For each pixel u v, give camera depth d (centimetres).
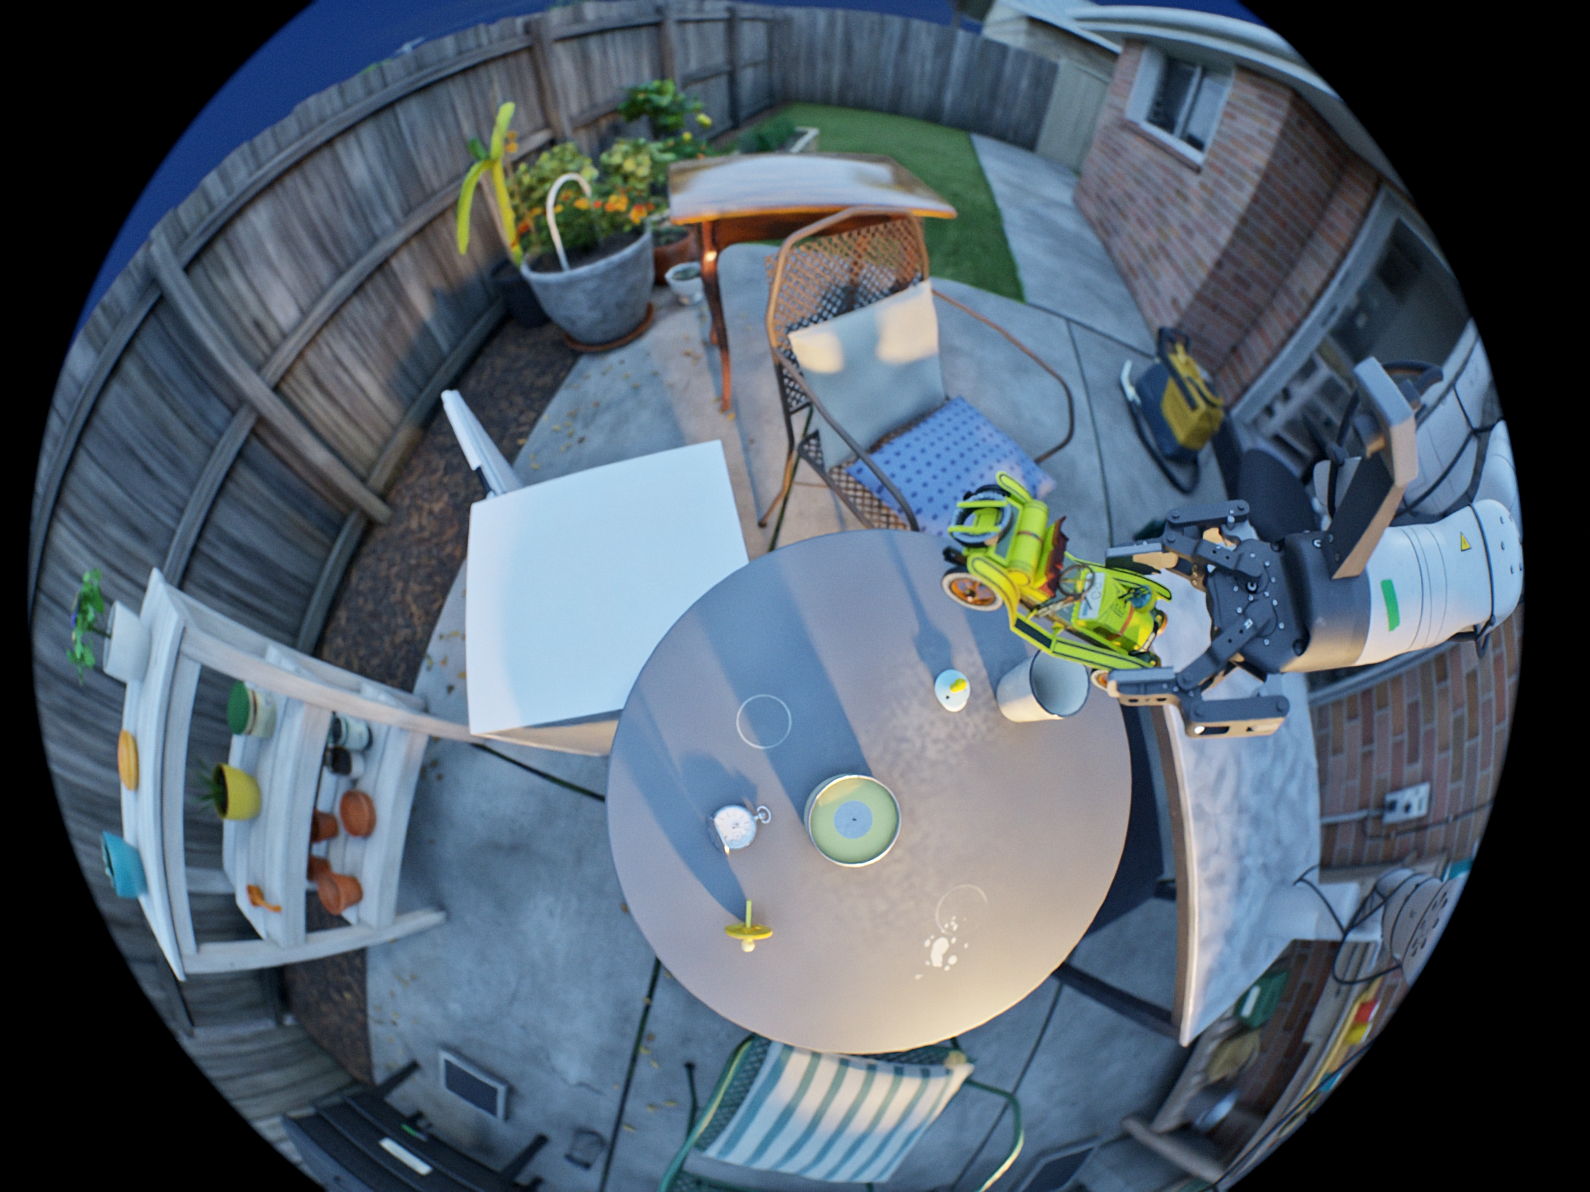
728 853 40.8
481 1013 80.5
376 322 110.5
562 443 151.3
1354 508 8.6
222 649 33.5
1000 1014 84.5
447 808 105.3
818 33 279.4
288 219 49.7
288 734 49.8
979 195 258.8
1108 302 203.4
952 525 23.2
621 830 45.5
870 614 55.0
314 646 119.4
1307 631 12.5
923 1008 37.3
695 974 39.4
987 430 88.7
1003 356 172.1
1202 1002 29.0
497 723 56.1
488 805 106.8
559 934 94.4
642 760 48.5
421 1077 62.1
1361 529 8.2
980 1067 77.0
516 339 177.3
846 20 252.8
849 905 42.7
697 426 153.1
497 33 63.9
